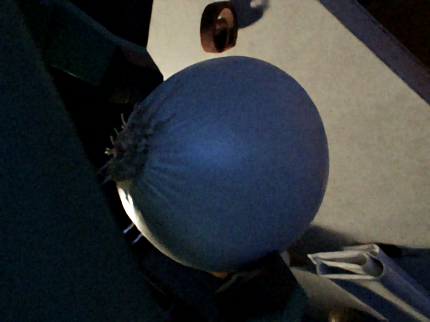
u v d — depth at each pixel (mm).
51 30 67
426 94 202
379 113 226
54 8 63
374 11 394
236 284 59
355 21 206
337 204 338
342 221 356
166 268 1791
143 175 59
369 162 266
